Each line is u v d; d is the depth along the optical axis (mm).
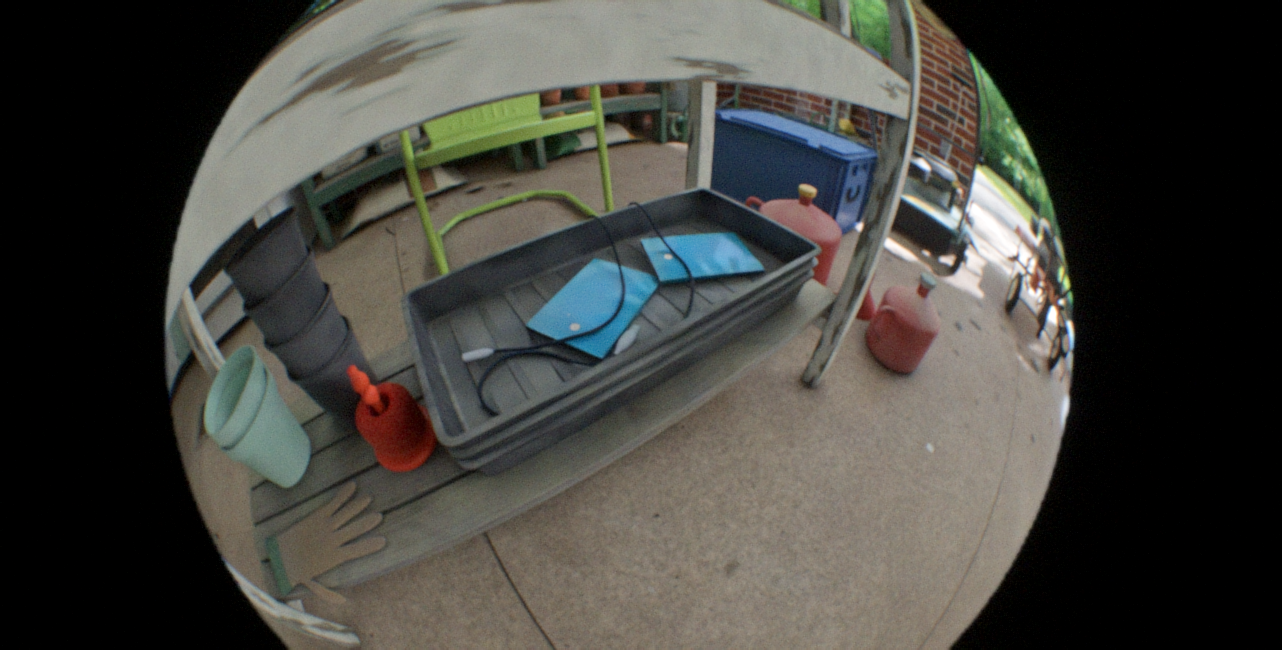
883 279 900
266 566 197
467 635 345
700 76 121
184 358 623
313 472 328
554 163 1656
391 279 984
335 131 64
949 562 316
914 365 614
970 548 310
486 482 344
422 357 342
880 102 212
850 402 607
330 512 289
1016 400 510
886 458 509
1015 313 779
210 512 284
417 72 69
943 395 583
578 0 77
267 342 267
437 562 426
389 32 54
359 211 1273
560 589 411
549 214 1205
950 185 923
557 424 330
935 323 552
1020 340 669
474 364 398
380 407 325
